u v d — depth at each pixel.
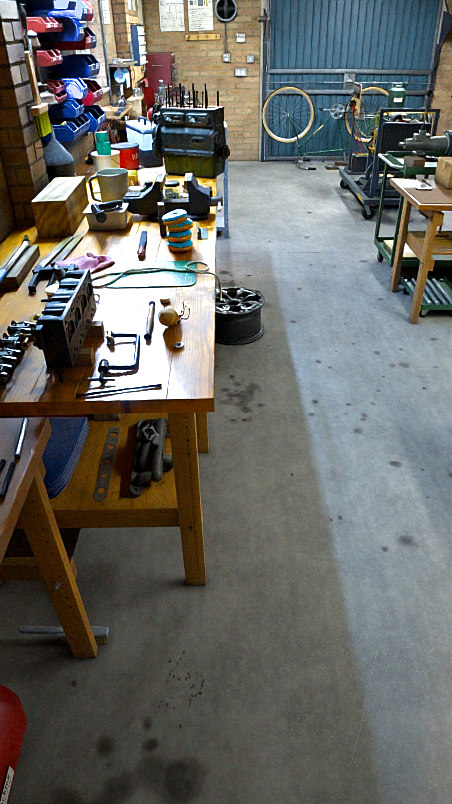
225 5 6.094
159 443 1.797
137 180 2.889
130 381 1.284
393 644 1.639
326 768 1.358
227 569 1.881
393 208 5.362
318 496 2.160
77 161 3.275
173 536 2.005
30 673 1.576
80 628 1.515
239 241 4.594
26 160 2.130
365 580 1.833
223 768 1.363
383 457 2.343
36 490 1.173
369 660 1.599
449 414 2.585
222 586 1.824
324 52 6.428
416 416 2.576
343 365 2.957
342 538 1.984
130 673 1.578
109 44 4.223
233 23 6.243
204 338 1.448
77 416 1.994
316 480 2.235
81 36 2.624
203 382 1.276
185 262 1.886
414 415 2.583
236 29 6.283
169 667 1.593
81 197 2.310
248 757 1.385
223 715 1.476
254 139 7.052
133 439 1.911
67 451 1.770
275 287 3.808
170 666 1.595
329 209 5.338
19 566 1.392
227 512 2.099
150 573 1.871
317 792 1.312
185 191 2.680
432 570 1.859
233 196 5.762
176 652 1.632
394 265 3.650
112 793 1.315
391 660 1.597
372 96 6.722
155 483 1.730
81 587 1.825
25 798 1.302
